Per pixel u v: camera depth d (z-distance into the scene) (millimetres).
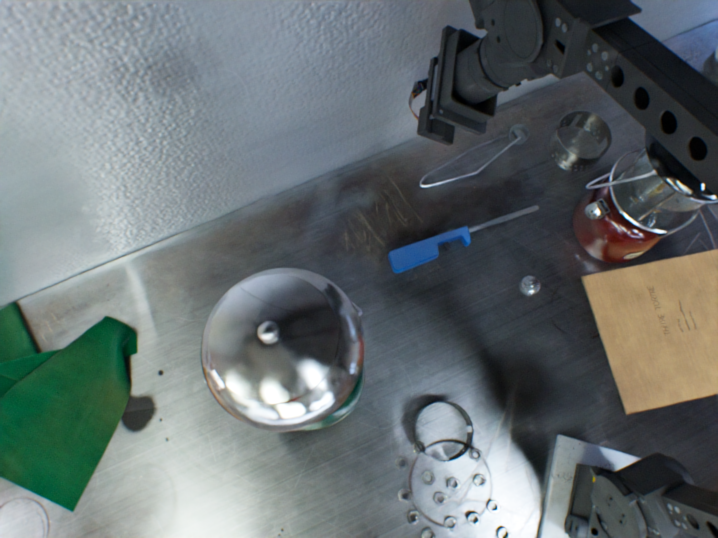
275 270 491
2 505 692
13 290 750
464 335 766
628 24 355
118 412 728
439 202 828
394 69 666
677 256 804
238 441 720
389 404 736
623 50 340
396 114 771
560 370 751
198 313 773
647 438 724
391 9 563
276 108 635
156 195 692
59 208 626
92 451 713
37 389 722
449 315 774
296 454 716
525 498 701
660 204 618
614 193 688
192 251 801
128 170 619
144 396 736
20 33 403
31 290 773
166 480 704
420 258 781
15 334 755
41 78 449
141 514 691
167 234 800
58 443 715
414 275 792
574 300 782
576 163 819
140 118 549
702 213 826
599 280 786
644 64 330
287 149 730
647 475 525
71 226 670
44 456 710
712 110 301
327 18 534
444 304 779
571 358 757
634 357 752
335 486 704
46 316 770
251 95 593
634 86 337
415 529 689
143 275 790
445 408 735
